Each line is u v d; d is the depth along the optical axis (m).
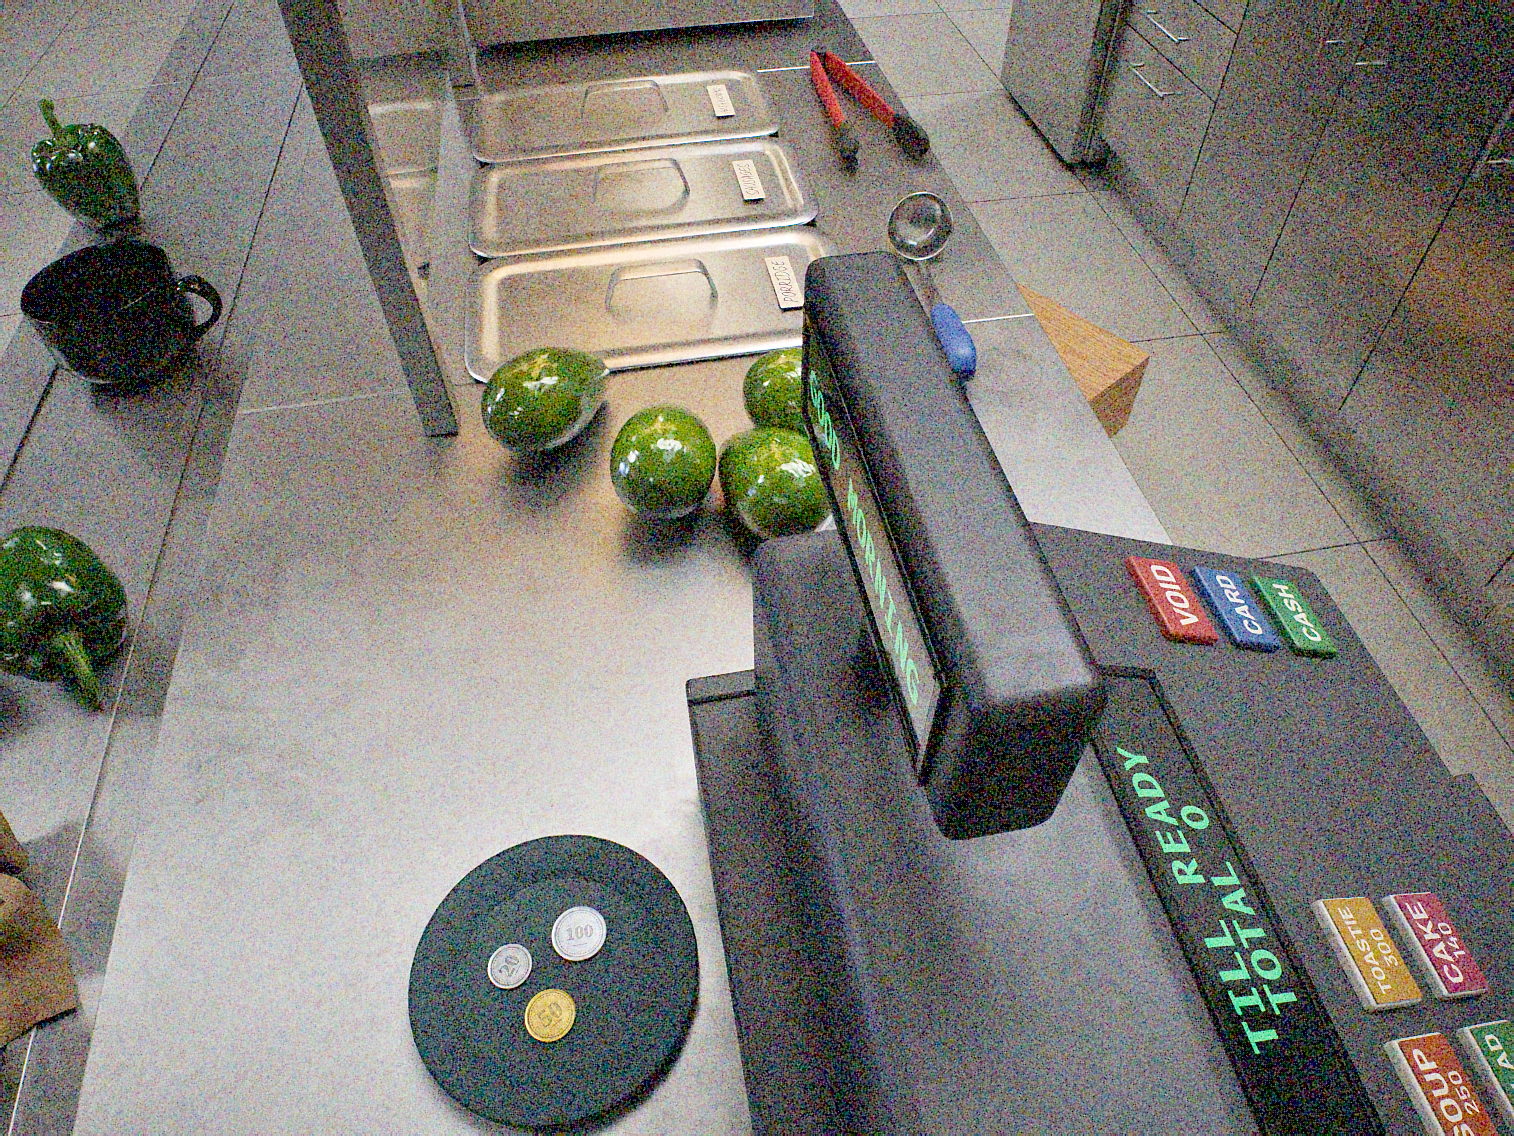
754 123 1.023
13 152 2.926
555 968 0.463
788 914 0.378
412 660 0.584
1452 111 1.476
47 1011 0.497
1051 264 2.439
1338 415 1.935
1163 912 0.274
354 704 0.564
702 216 0.902
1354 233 1.730
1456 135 1.477
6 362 0.867
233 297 0.921
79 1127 0.419
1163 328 2.266
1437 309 1.572
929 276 0.825
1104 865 0.281
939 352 0.261
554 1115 0.413
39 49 3.460
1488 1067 0.276
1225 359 2.191
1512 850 0.418
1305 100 1.796
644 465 0.595
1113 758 0.308
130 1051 0.440
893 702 0.246
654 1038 0.437
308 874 0.497
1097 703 0.192
